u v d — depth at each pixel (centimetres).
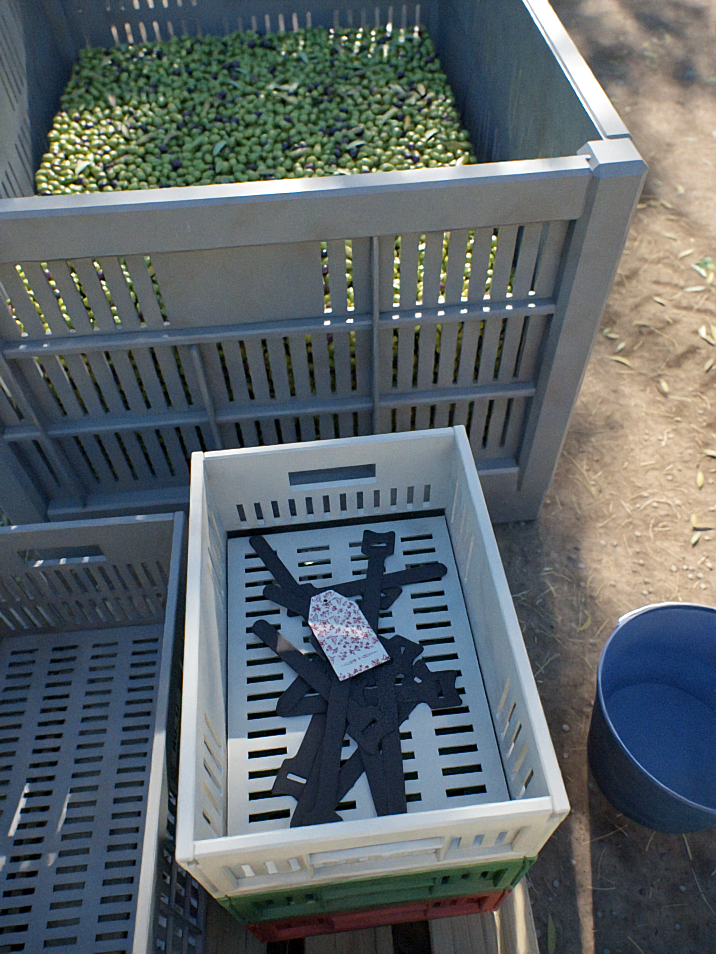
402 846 62.3
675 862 111.3
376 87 155.1
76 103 155.8
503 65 134.6
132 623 119.4
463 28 162.8
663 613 109.8
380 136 142.2
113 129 147.7
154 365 111.5
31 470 126.3
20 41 152.0
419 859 67.3
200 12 175.6
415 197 89.4
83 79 164.6
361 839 56.8
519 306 106.4
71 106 154.7
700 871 110.5
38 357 115.1
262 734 92.2
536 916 107.6
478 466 134.8
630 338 182.3
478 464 135.1
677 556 143.5
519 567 142.9
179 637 90.4
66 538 99.4
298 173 133.7
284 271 99.7
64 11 172.2
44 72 164.9
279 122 145.2
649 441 161.7
